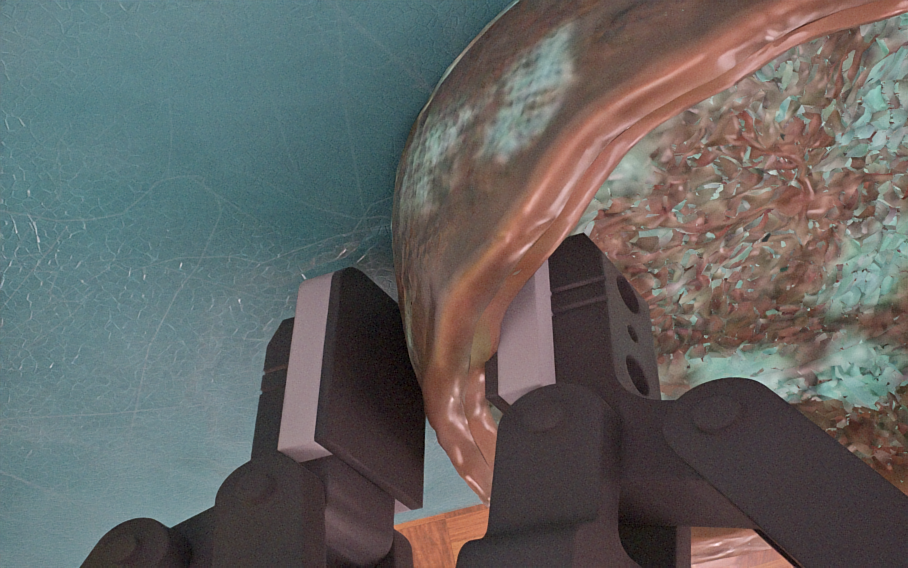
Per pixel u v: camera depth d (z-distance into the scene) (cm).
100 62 16.5
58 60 16.3
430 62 18.0
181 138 17.8
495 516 14.5
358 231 19.9
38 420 21.0
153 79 17.0
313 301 18.8
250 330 20.9
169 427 22.0
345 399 17.6
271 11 16.7
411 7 17.2
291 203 19.2
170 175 18.2
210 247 19.4
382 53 17.7
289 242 19.7
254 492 16.2
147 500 23.3
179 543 16.7
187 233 19.0
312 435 16.8
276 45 17.1
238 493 16.3
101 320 19.8
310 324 18.5
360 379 18.1
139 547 16.5
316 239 19.8
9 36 15.9
